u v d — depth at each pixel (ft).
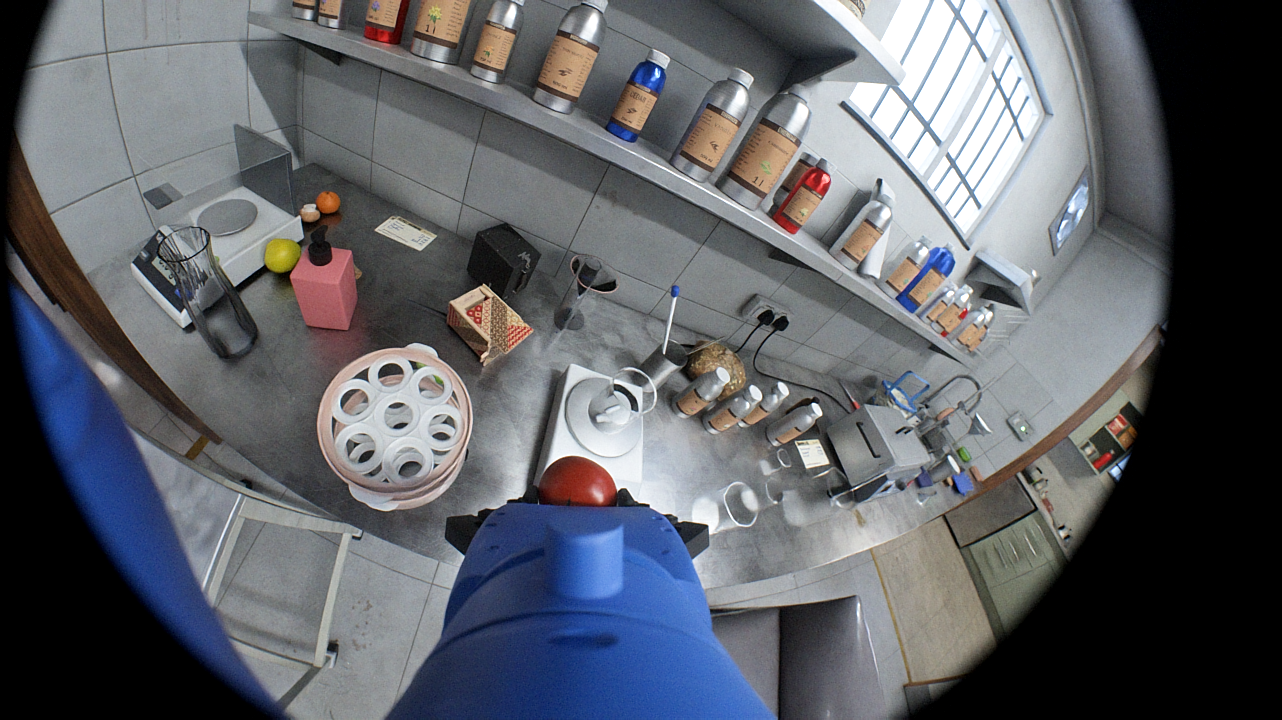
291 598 0.877
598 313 2.332
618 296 2.524
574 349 1.920
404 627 1.186
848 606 0.960
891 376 2.963
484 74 1.285
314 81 1.793
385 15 1.190
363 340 1.283
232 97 1.263
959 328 1.907
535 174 2.053
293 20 1.059
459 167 2.079
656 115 1.775
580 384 1.437
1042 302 2.002
